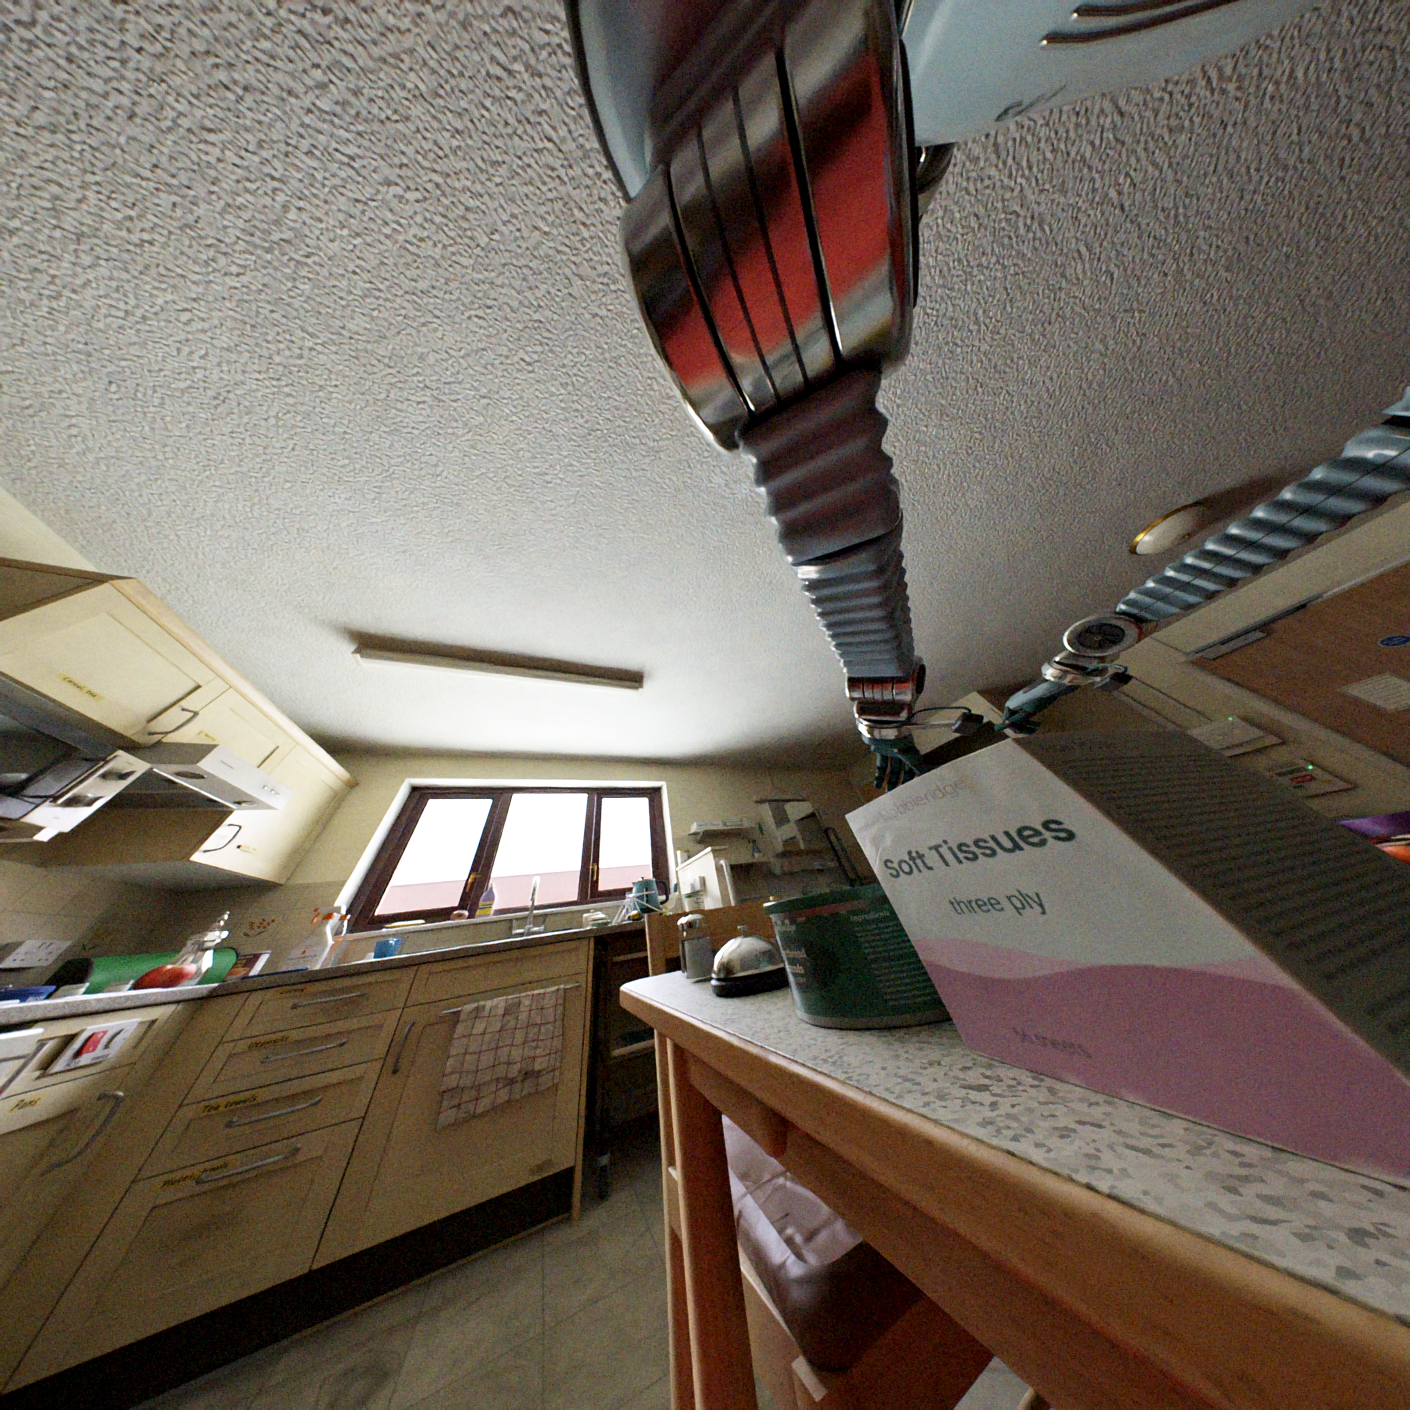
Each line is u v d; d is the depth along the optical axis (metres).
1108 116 0.679
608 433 0.992
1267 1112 0.072
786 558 0.200
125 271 0.671
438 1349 0.690
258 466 0.945
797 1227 0.343
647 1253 0.822
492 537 1.190
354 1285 0.814
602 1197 1.016
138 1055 0.856
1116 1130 0.083
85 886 1.179
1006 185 0.730
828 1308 0.278
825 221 0.098
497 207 0.669
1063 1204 0.071
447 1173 0.934
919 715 2.896
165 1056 0.919
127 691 0.964
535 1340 0.677
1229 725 1.949
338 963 1.493
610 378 0.895
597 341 0.837
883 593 0.217
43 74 0.524
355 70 0.551
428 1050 1.078
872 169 0.090
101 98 0.543
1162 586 0.350
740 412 0.145
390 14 0.523
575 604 1.472
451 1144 0.969
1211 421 1.200
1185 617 2.211
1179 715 2.182
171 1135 0.845
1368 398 1.209
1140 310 0.928
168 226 0.639
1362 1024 0.065
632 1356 0.625
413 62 0.552
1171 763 0.128
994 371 0.996
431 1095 1.018
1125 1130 0.082
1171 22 0.159
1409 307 1.005
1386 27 0.642
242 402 0.840
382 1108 0.970
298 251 0.679
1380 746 1.628
